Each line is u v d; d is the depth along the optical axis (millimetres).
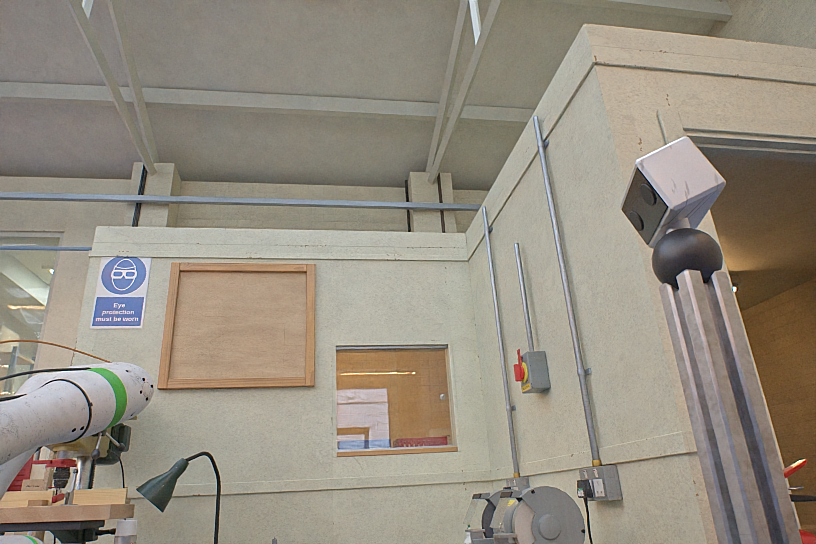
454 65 4448
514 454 2142
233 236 2745
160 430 2345
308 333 2579
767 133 1577
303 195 5348
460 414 2572
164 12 4138
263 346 2543
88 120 4773
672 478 1226
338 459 2412
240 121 4946
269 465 2359
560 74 1820
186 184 5202
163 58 4417
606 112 1529
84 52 4305
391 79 4775
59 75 4428
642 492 1338
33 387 1133
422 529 2352
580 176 1680
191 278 2616
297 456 2390
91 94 4471
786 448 3875
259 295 2635
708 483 204
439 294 2794
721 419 198
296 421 2447
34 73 4390
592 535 1575
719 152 1626
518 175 2168
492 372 2490
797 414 3791
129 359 2439
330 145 5248
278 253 2736
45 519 1631
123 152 5067
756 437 197
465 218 5527
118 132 4899
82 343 2433
